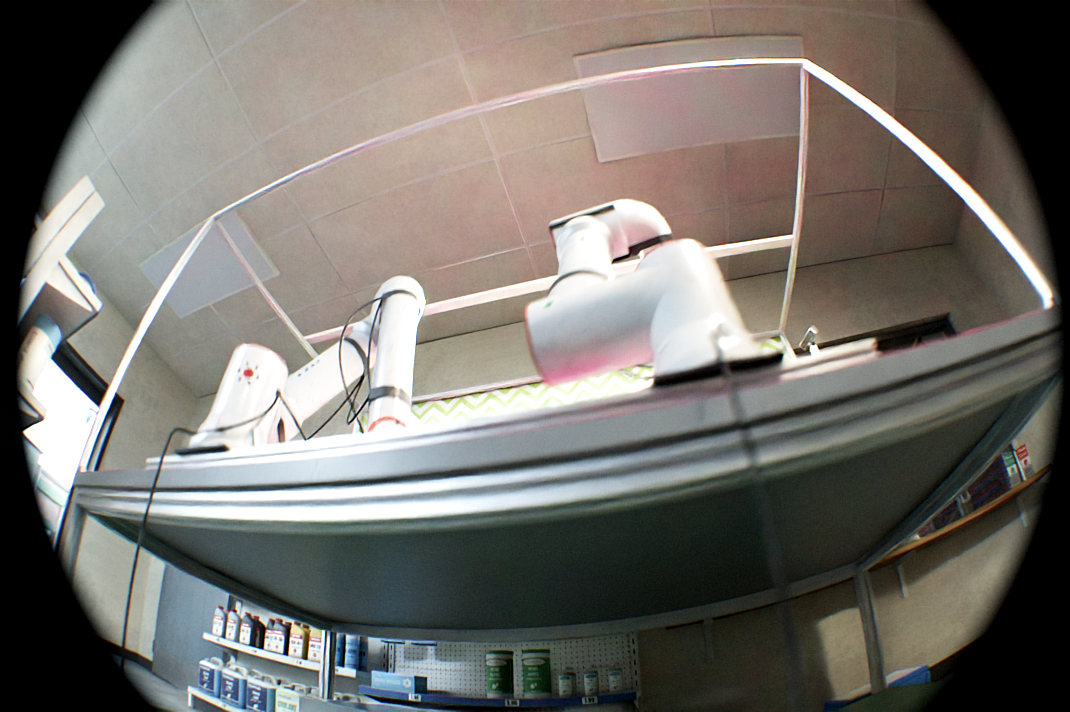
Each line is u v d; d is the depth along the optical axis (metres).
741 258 2.835
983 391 0.333
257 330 3.145
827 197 2.442
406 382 0.839
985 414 0.466
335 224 2.530
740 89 1.944
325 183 2.315
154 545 0.793
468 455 0.448
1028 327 0.337
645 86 1.970
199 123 1.865
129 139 1.782
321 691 1.220
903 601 1.455
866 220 2.548
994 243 2.060
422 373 3.152
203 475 0.517
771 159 2.280
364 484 0.466
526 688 1.520
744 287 2.907
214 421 0.594
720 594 1.093
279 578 0.896
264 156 2.121
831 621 1.554
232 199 2.289
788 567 0.954
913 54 1.585
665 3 1.654
